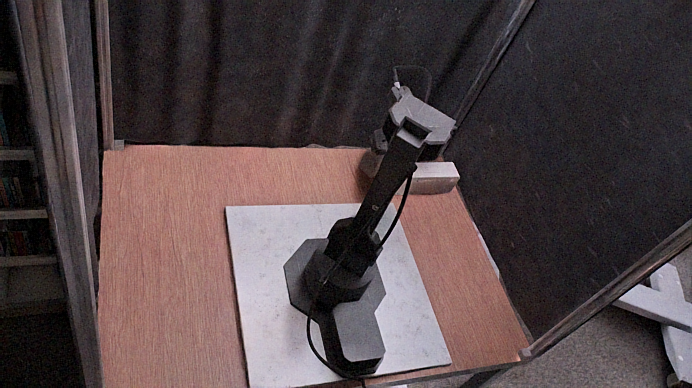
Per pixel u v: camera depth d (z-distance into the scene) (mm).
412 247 1233
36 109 340
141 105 1123
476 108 1332
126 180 1126
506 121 1233
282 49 1094
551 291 1103
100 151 1234
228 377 925
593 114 995
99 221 1626
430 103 1335
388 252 1187
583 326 2301
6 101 1150
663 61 864
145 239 1050
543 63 1119
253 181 1224
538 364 2109
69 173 390
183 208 1122
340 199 1265
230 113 1198
